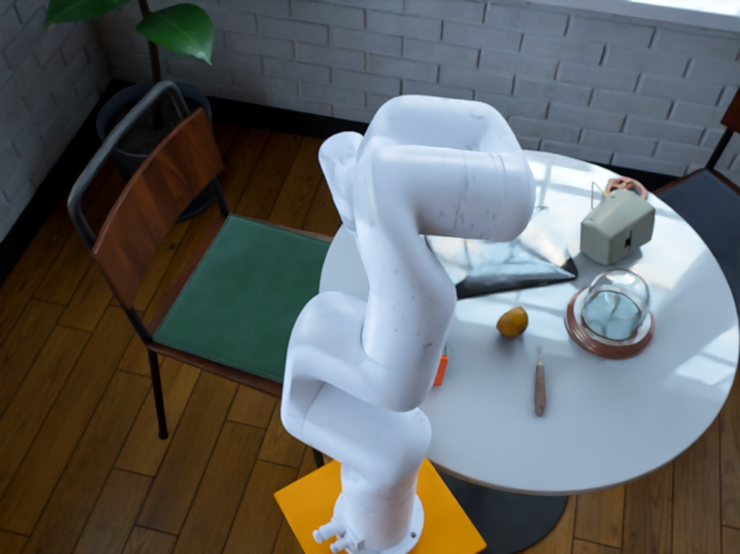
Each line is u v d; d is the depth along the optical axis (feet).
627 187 4.948
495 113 2.703
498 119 2.673
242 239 5.894
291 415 2.882
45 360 7.046
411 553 3.546
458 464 3.881
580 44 7.085
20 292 7.494
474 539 3.585
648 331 4.274
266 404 6.792
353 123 8.453
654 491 6.336
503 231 2.441
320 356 2.652
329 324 2.645
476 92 7.823
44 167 7.901
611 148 7.930
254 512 6.221
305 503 3.683
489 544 6.027
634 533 6.132
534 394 4.116
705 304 4.463
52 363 7.027
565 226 4.808
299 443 6.575
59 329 7.244
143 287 7.534
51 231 7.949
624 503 6.286
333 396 2.860
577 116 7.716
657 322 4.389
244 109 8.685
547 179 5.044
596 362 4.233
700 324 4.382
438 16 7.217
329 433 2.841
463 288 4.492
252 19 7.756
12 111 7.238
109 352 7.099
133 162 7.263
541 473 3.855
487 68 7.538
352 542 3.469
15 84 7.197
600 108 7.581
